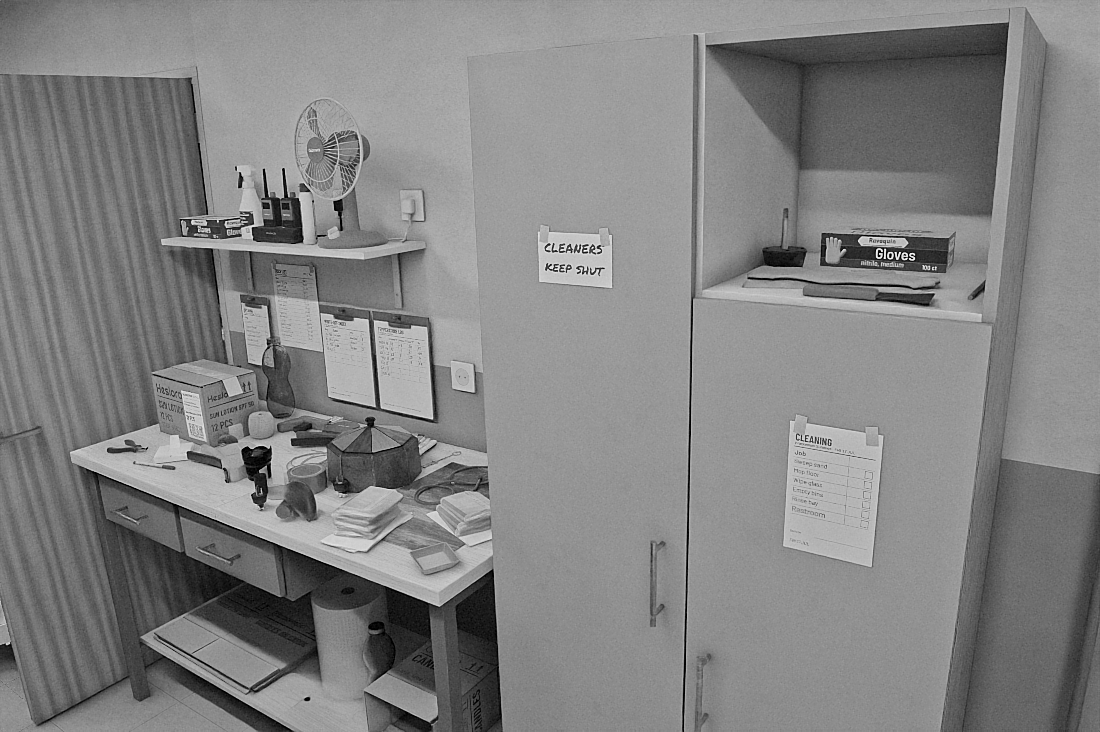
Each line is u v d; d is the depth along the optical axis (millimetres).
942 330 1109
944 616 1197
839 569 1274
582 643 1615
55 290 2444
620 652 1565
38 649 2522
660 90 1256
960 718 1628
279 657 2507
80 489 2582
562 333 1467
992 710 1707
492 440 1622
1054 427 1519
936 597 1197
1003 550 1622
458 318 2296
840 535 1259
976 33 1109
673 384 1364
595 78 1313
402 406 2482
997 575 1640
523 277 1486
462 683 2151
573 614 1610
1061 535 1554
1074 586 1561
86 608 2641
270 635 2622
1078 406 1488
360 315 2498
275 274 2696
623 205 1338
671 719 1534
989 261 1073
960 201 1512
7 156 2283
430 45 2129
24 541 2453
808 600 1317
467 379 2317
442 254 2274
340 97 2353
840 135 1606
